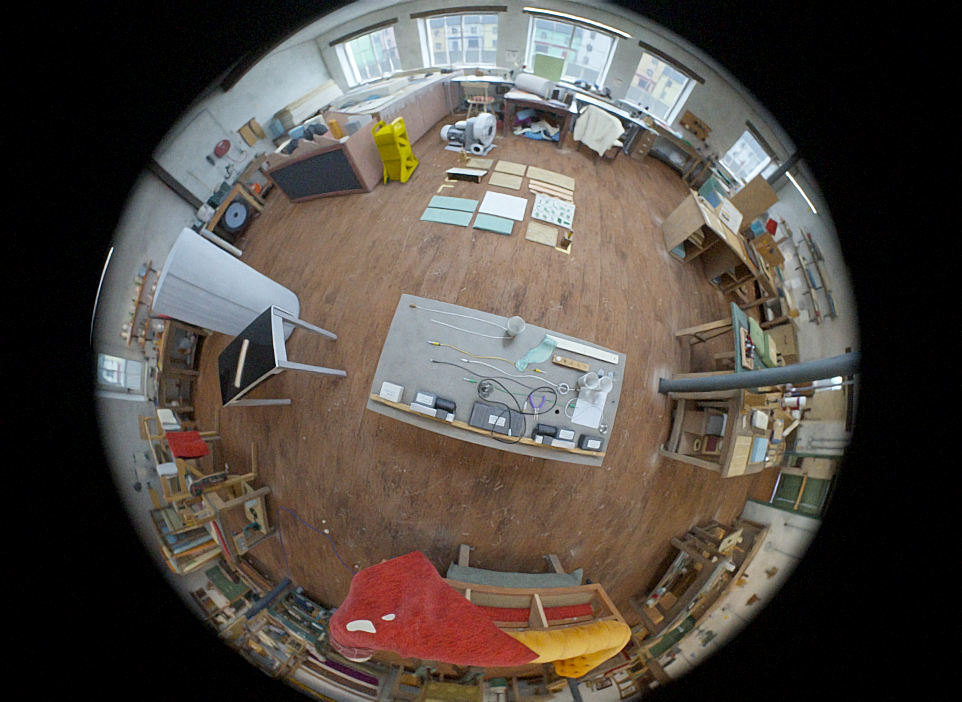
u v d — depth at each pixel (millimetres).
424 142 2095
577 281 1720
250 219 1991
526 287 1709
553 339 1053
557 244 1777
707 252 1687
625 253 1777
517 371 1051
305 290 1740
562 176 1918
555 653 277
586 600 770
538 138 2054
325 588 1204
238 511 1312
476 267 1738
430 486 1485
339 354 1640
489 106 2201
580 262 1749
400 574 794
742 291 1518
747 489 1239
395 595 619
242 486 1224
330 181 1680
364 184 1770
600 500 1440
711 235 1217
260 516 1177
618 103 1258
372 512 1439
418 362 1061
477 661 267
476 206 1848
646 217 1881
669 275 1752
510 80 1529
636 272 1745
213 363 1640
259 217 2017
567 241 1690
